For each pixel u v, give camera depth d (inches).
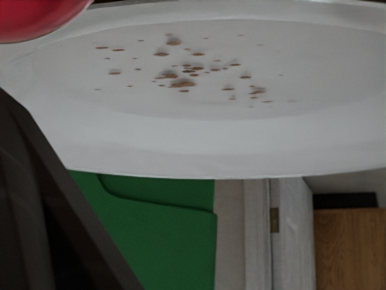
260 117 15.59
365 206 175.01
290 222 147.20
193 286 59.43
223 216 136.22
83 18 10.13
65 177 4.92
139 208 59.42
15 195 4.06
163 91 14.35
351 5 9.59
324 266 172.97
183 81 13.87
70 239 4.49
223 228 135.72
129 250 58.41
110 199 58.82
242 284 132.81
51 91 14.34
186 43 12.36
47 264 3.96
